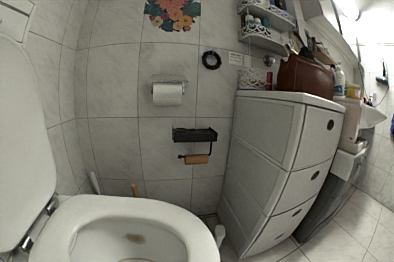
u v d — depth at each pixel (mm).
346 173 294
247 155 508
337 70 400
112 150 568
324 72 287
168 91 441
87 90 477
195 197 725
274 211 343
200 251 207
